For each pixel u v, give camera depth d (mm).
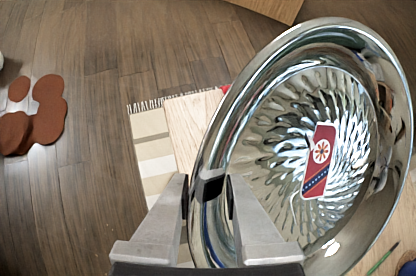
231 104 140
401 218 460
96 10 1163
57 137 916
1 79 992
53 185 860
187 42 1116
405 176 243
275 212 216
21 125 880
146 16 1159
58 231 803
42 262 750
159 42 1106
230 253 188
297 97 198
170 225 116
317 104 206
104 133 947
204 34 1140
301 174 216
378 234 249
